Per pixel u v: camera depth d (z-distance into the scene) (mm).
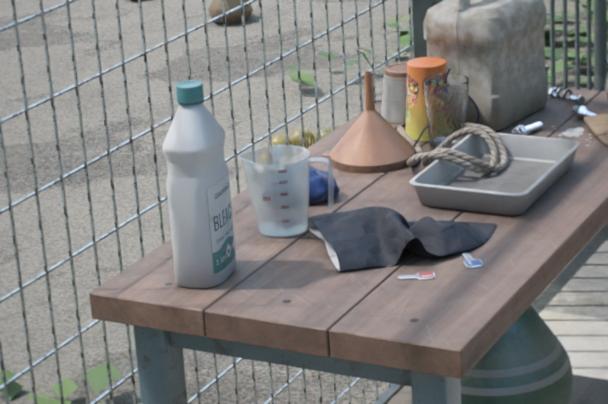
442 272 2304
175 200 2266
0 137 2267
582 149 2754
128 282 2342
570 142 2674
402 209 2545
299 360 2254
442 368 2090
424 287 2259
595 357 3860
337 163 2737
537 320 2908
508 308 2202
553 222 2454
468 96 2859
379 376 2202
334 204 2584
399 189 2629
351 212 2441
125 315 2300
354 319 2175
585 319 4058
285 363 2266
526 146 2710
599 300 4157
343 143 2747
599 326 4016
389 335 2122
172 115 2645
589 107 2966
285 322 2180
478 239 2389
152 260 2414
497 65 2828
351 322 2167
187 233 2277
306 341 2173
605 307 4116
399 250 2333
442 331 2123
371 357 2134
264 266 2365
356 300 2232
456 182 2631
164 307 2264
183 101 2249
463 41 2838
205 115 2261
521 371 2846
